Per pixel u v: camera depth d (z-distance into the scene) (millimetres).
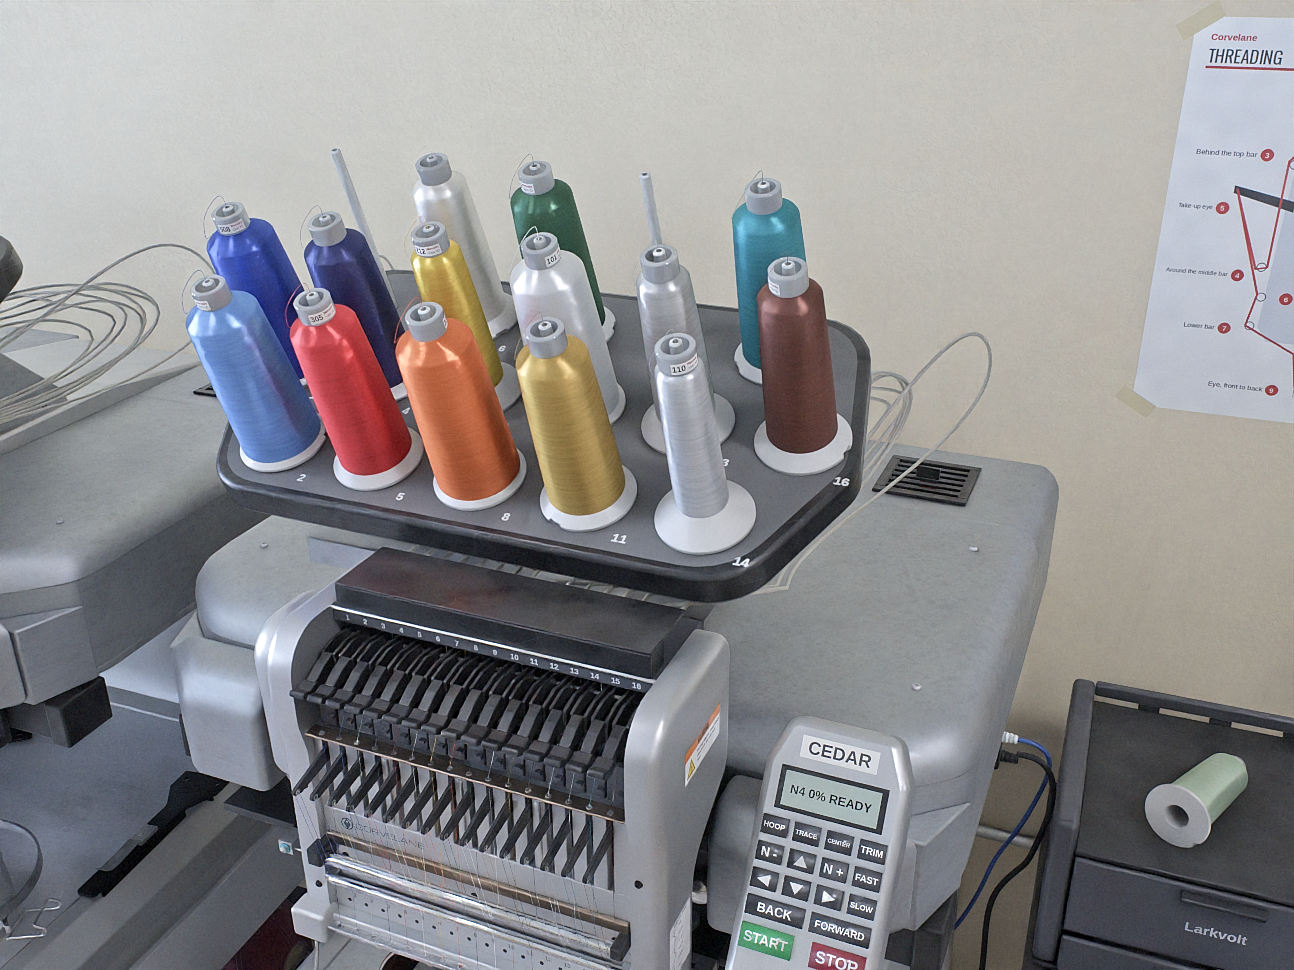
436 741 810
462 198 934
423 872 861
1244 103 1320
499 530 854
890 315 1551
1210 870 1272
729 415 891
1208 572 1534
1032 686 1683
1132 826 1333
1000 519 1207
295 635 820
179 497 1291
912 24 1408
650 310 809
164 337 1998
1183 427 1476
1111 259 1431
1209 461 1481
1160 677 1611
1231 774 1339
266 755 1038
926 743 897
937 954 922
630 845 763
